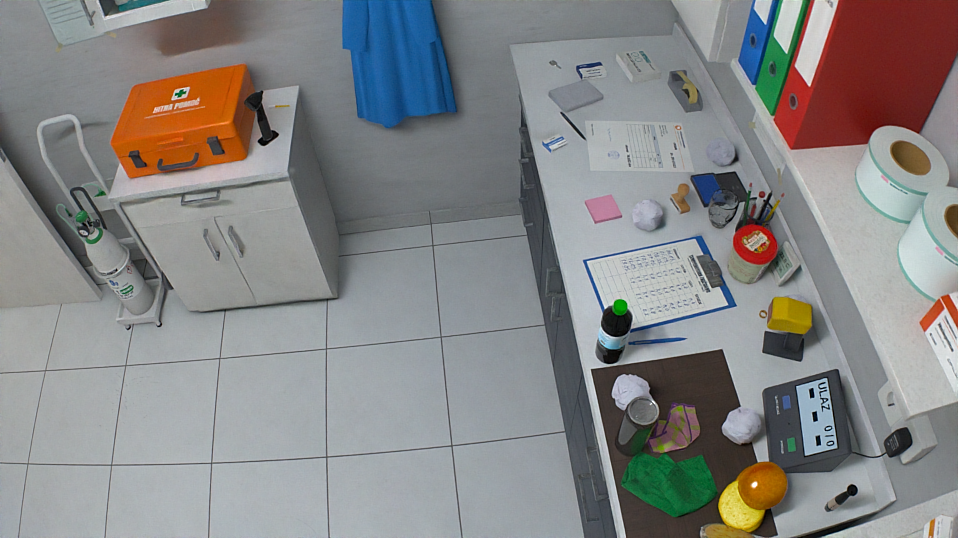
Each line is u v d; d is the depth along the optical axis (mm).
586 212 1739
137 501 2125
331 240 2660
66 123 2155
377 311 2635
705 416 1378
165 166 1907
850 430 1333
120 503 2115
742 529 1206
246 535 2071
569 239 1685
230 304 2522
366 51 2050
